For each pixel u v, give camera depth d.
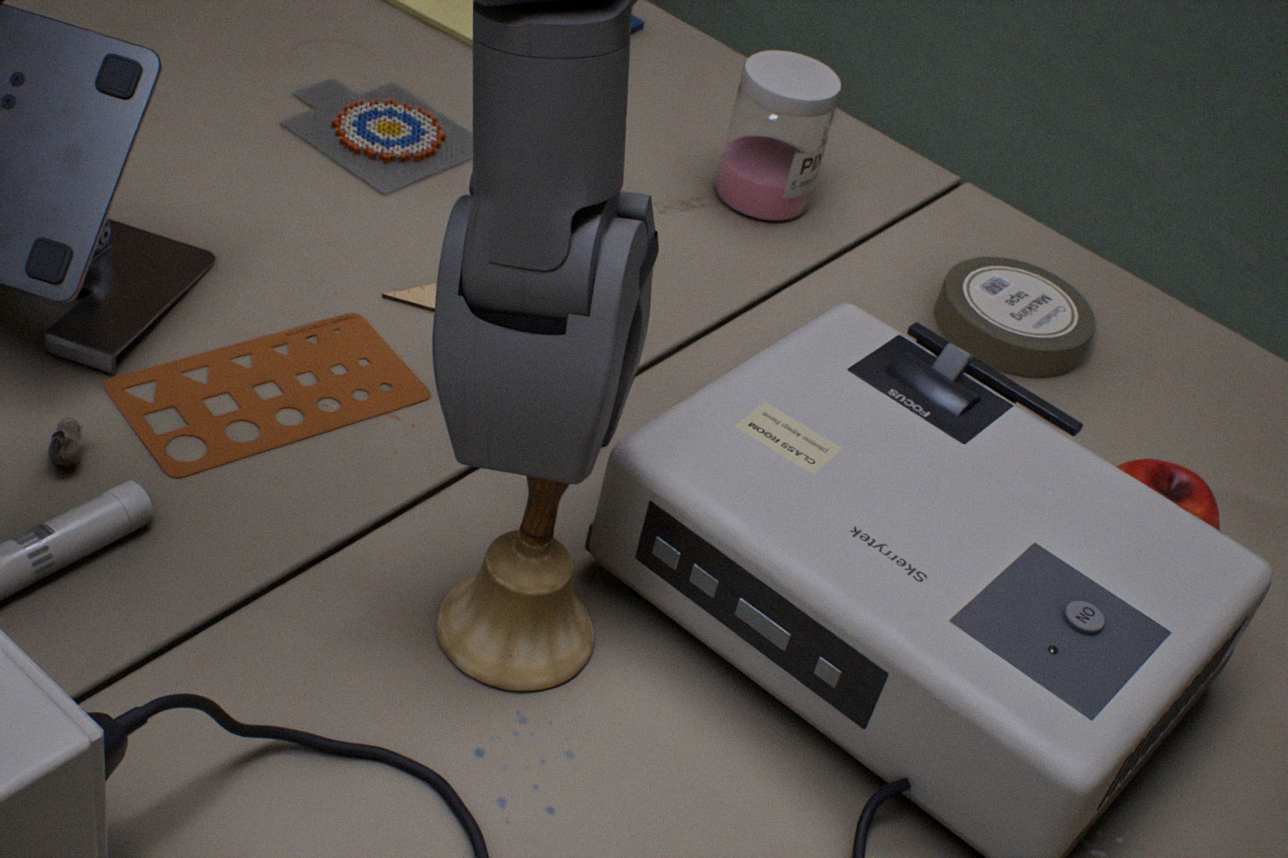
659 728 0.832
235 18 1.295
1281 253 2.334
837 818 0.810
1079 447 0.911
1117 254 2.501
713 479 0.833
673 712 0.842
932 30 2.552
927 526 0.836
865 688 0.790
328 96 1.232
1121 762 0.754
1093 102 2.426
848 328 0.956
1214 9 2.255
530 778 0.794
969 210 1.280
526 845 0.765
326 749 0.778
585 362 0.715
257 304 1.030
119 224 1.060
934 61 2.571
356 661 0.829
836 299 1.153
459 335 0.725
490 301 0.720
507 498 0.939
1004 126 2.538
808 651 0.805
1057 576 0.825
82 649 0.803
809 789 0.821
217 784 0.759
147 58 0.889
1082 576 0.829
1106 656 0.788
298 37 1.290
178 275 1.026
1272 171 2.294
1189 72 2.314
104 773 0.618
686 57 1.385
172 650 0.813
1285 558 1.028
